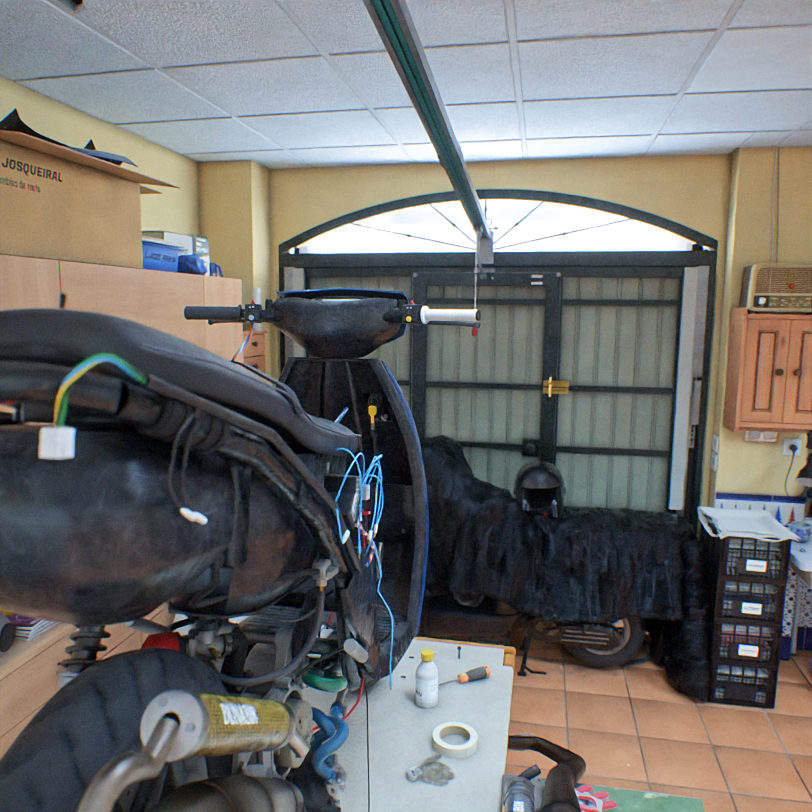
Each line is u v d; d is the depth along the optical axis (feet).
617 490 12.575
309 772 3.870
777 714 10.095
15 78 7.744
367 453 5.411
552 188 11.902
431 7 5.910
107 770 1.763
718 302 11.596
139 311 8.338
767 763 8.976
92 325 1.993
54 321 2.010
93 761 2.144
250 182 12.166
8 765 2.120
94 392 1.790
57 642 7.073
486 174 12.099
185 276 9.394
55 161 6.893
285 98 8.524
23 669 6.595
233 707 2.331
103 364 1.981
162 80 7.847
